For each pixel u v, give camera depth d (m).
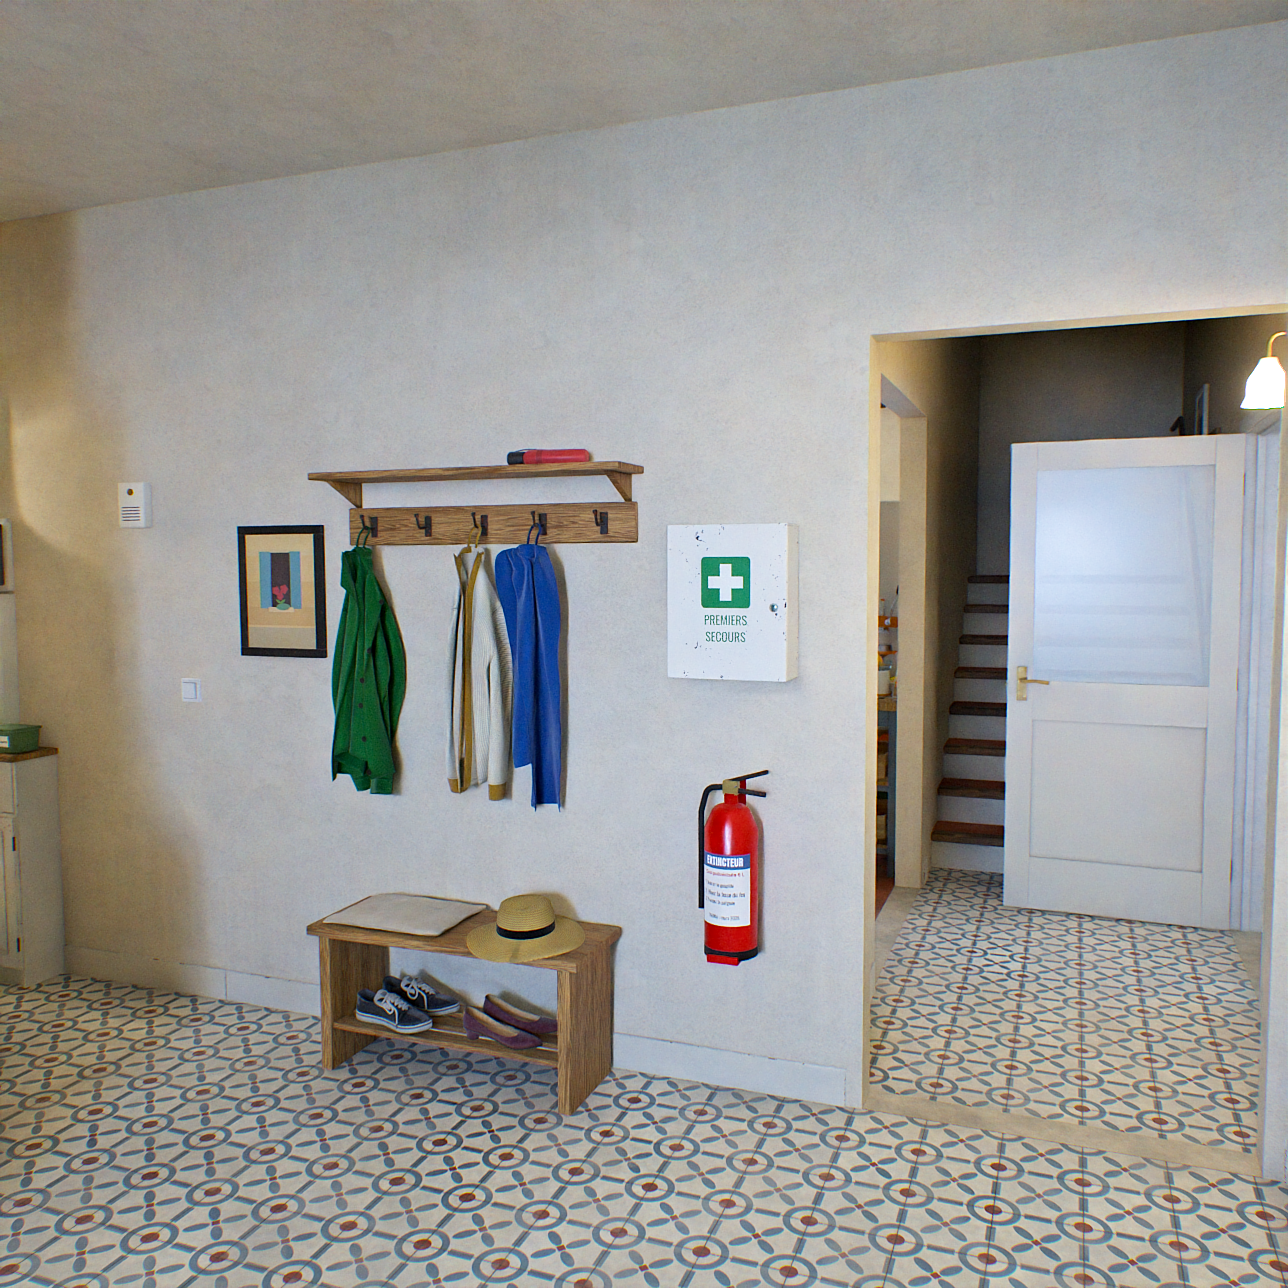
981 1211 2.644
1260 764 4.565
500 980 3.539
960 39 2.688
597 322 3.267
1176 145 2.695
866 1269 2.430
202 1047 3.557
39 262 4.032
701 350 3.159
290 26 2.609
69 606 4.093
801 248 3.038
